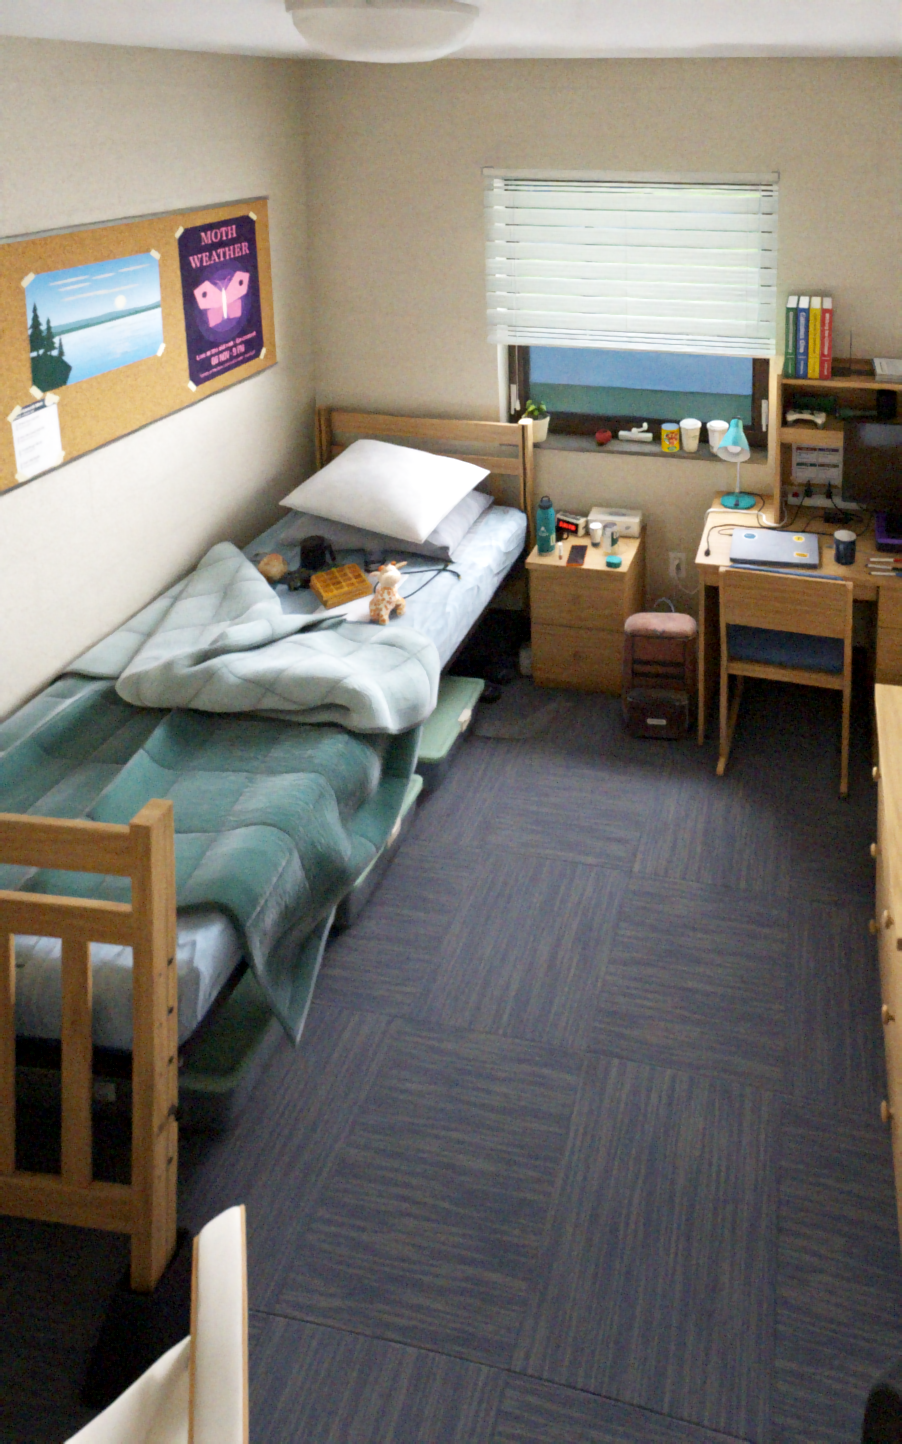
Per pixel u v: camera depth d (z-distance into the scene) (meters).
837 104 3.464
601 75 3.609
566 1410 1.730
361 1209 1.992
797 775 3.140
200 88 3.240
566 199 3.642
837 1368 1.778
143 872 1.694
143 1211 1.777
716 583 3.186
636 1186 2.015
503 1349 1.799
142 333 2.979
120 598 2.937
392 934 2.563
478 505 3.685
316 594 3.072
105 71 2.819
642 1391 1.749
